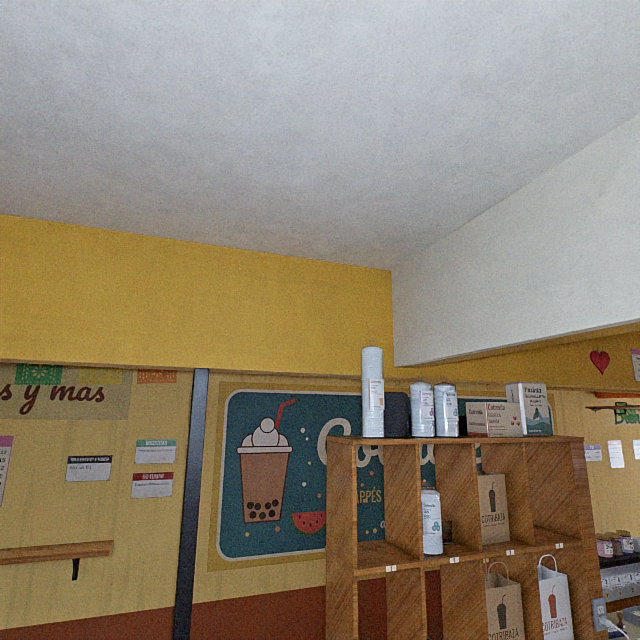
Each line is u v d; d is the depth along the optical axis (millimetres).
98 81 902
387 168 1211
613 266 1002
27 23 767
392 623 1589
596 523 3974
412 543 1512
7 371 2577
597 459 4153
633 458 4340
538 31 771
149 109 985
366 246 1778
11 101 963
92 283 1578
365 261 1953
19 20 761
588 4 719
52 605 2408
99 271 1596
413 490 1537
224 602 2723
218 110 986
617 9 727
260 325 1776
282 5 729
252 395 3080
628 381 2520
